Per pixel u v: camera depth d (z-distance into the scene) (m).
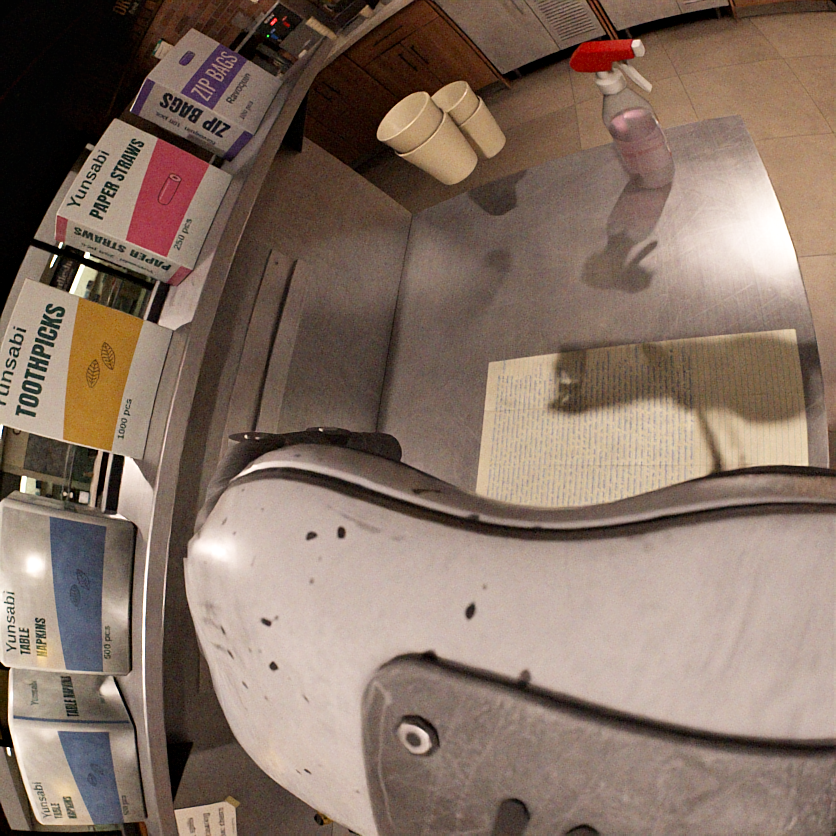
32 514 0.240
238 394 0.548
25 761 0.172
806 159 0.939
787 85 0.959
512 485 0.548
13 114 1.606
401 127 0.417
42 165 2.609
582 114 1.695
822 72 0.816
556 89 1.847
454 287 0.703
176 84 0.327
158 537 0.292
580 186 0.575
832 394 0.867
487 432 0.593
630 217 0.509
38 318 0.259
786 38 0.914
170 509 0.302
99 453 2.240
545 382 0.550
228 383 0.541
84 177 0.274
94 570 0.277
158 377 0.354
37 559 0.238
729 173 0.412
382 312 0.766
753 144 0.387
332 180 0.676
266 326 0.582
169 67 0.315
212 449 0.521
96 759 0.230
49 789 0.180
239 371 0.550
